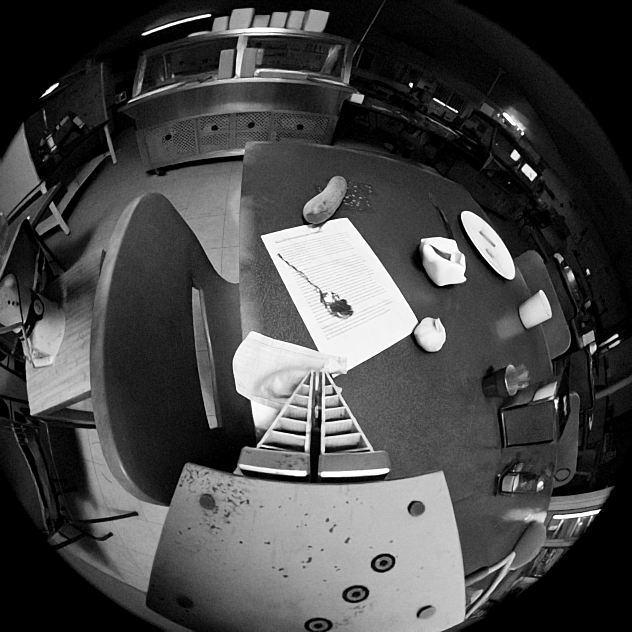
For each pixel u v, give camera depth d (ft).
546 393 0.641
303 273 1.002
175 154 4.011
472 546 0.511
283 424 0.352
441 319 1.116
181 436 0.719
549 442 0.501
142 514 1.643
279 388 0.588
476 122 13.578
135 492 0.330
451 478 0.752
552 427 0.520
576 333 2.094
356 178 1.533
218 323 1.667
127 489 0.328
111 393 0.462
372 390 0.883
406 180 1.751
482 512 0.646
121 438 0.408
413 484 0.196
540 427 0.608
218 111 3.275
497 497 0.693
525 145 3.970
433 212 1.597
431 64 6.378
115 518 1.123
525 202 6.575
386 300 1.080
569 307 2.152
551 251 3.327
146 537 1.397
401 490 0.192
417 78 10.293
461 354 1.054
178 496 0.169
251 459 0.256
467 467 0.784
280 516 0.171
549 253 3.044
